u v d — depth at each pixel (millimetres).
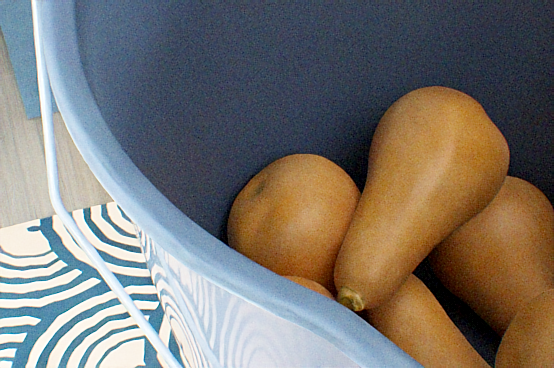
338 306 351
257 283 355
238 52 593
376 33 630
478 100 656
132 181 377
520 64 634
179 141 575
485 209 629
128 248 703
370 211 580
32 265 696
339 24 620
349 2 613
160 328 671
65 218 479
